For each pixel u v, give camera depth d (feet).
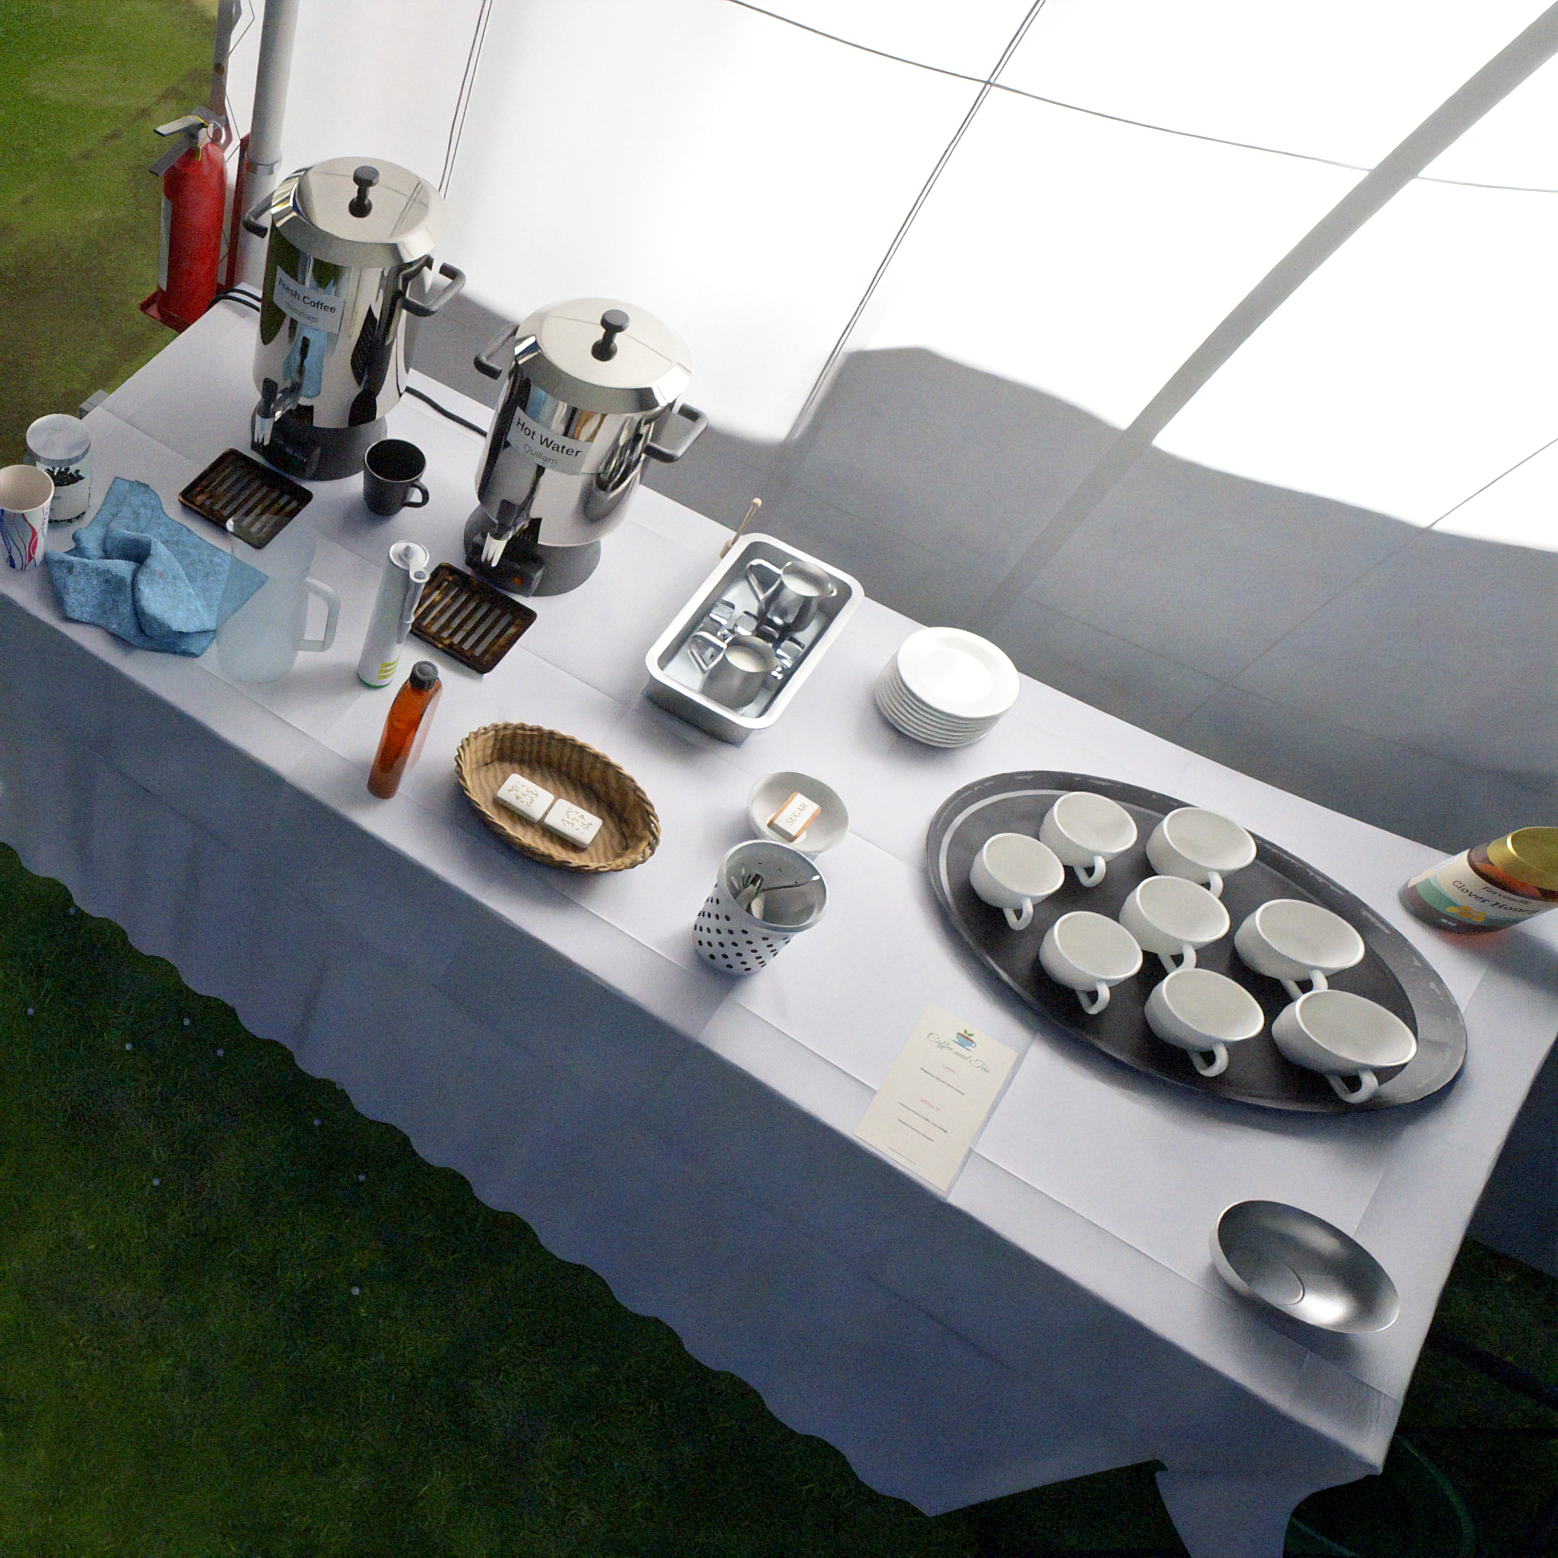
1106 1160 5.546
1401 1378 5.204
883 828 6.310
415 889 6.335
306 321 6.655
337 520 7.259
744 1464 7.318
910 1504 7.246
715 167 6.599
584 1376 7.523
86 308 11.927
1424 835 6.702
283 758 6.487
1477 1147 5.626
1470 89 5.237
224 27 7.770
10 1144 8.142
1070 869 6.188
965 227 6.147
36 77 13.625
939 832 6.247
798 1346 6.916
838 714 6.632
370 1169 8.083
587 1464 7.306
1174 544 6.434
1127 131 5.669
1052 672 7.128
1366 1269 5.248
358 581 7.046
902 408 6.764
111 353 11.643
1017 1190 5.478
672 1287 7.234
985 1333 5.835
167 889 8.061
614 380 6.049
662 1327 7.656
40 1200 7.976
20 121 13.265
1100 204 5.839
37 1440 7.338
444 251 7.770
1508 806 6.482
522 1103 7.085
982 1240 5.456
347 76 7.475
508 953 6.199
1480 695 6.267
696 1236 6.779
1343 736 6.606
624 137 6.776
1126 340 6.074
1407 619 6.190
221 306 8.110
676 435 7.564
